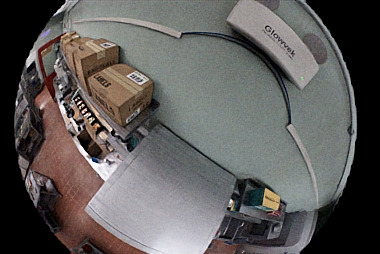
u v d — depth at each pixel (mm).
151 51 397
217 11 189
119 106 329
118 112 362
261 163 499
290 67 145
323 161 199
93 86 338
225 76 337
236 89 347
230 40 240
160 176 503
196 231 377
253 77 286
